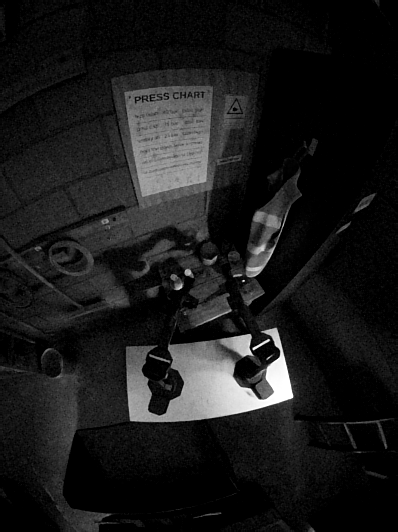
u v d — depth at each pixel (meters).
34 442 0.648
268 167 0.751
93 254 0.861
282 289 0.965
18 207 0.482
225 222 1.142
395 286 0.590
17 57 0.131
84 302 1.143
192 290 1.091
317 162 0.508
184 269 1.176
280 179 0.586
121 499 0.398
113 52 0.286
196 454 0.881
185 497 0.456
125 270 1.080
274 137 0.638
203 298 1.062
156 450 0.887
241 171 0.846
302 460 0.752
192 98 0.491
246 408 0.791
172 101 0.476
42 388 1.074
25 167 0.403
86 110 0.390
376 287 0.712
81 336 1.470
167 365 0.606
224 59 0.407
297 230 0.726
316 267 0.988
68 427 0.898
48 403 0.996
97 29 0.200
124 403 1.149
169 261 1.209
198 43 0.340
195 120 0.562
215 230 1.162
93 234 0.722
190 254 1.253
